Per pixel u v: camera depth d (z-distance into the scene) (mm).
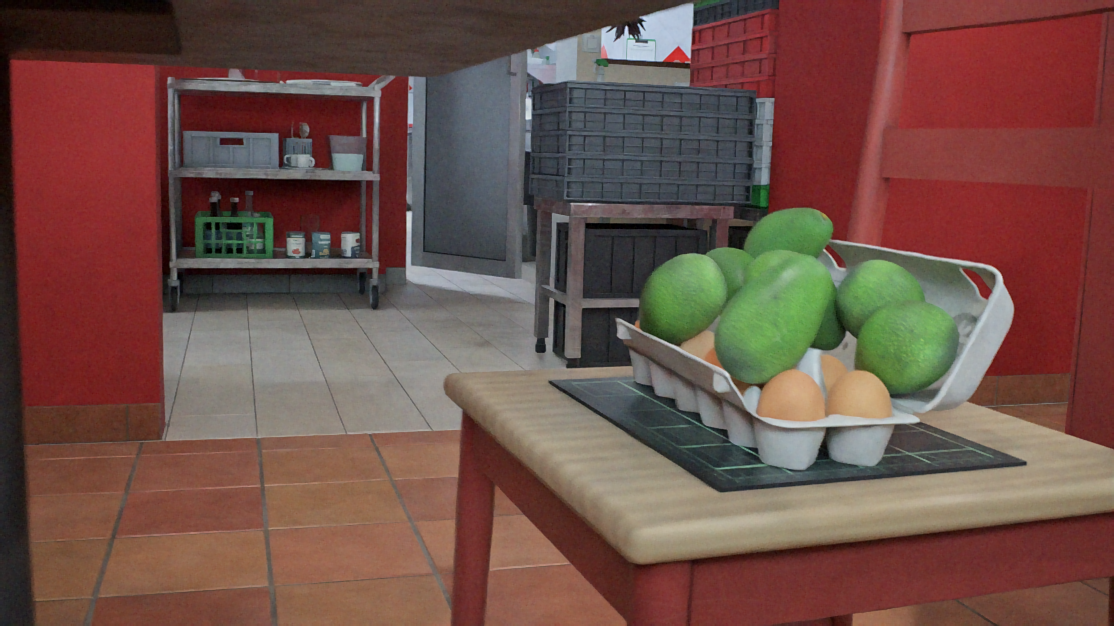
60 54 909
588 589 1640
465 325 4107
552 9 553
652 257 3316
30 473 2110
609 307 3259
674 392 801
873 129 997
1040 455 712
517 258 4960
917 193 2820
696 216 3273
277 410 2693
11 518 669
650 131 3200
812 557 610
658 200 3238
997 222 2902
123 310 2322
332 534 1839
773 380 658
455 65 933
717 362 739
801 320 652
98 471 2141
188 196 4691
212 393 2853
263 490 2068
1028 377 3004
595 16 576
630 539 554
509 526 1908
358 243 4430
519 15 581
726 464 662
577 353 3242
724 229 3316
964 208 2867
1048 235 2955
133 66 2258
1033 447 732
